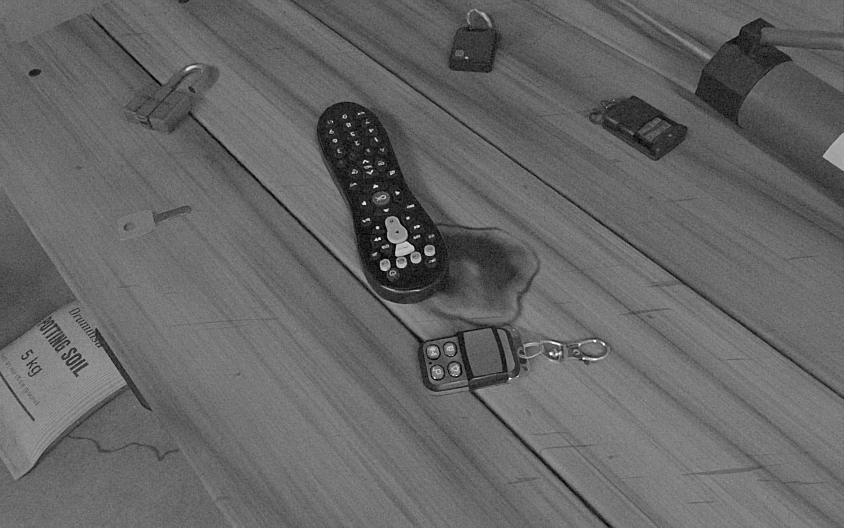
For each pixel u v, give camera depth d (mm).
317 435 426
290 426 431
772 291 464
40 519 1289
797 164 507
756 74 511
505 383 435
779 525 377
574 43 630
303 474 413
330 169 532
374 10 681
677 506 387
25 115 625
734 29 625
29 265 1595
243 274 503
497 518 390
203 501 1288
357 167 525
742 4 646
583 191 526
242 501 406
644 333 452
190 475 1319
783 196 510
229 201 546
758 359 435
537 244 500
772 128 507
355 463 414
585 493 395
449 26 657
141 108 594
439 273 466
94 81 646
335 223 525
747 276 472
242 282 499
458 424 424
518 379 434
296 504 403
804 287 464
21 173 581
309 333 470
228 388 450
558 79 603
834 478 390
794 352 437
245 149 579
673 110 570
